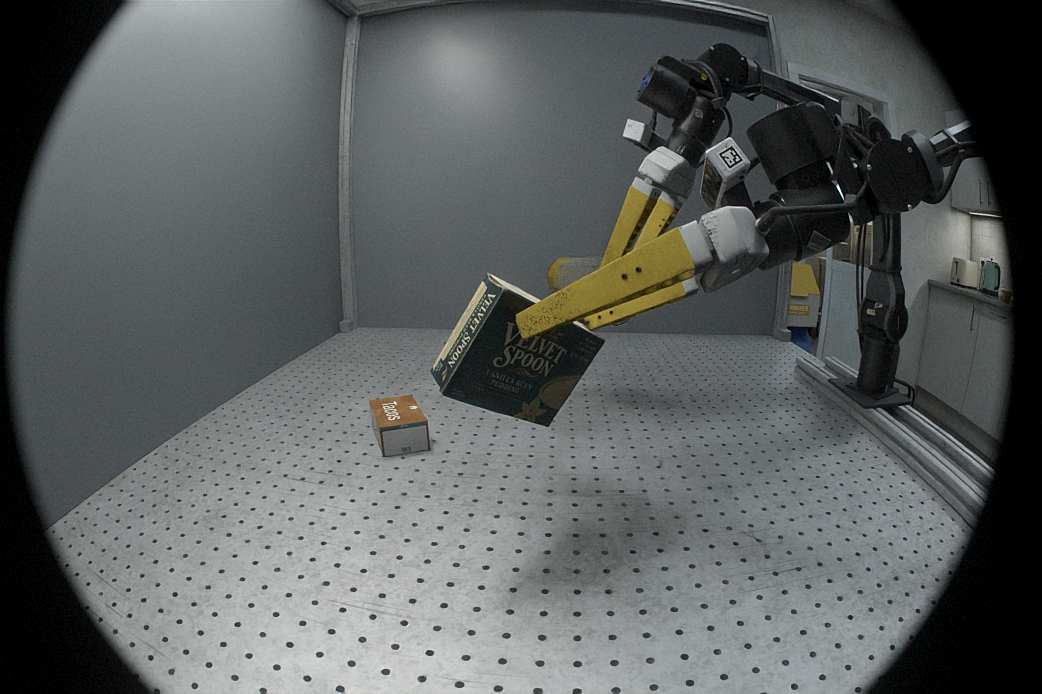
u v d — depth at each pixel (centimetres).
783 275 100.6
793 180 27.9
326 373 82.3
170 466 44.7
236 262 68.8
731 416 62.2
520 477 49.3
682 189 54.0
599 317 39.5
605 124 99.9
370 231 111.7
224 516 37.9
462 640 26.8
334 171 103.7
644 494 44.9
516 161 104.3
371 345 101.2
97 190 35.3
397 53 99.7
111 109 34.0
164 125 45.4
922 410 213.6
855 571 27.0
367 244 112.6
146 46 36.3
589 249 107.6
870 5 157.5
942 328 193.4
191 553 30.9
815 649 20.7
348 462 51.3
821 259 381.5
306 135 87.8
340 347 99.5
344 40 96.5
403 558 35.6
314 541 36.4
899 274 50.6
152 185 45.7
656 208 59.4
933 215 196.0
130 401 43.8
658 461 51.4
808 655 20.4
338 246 109.9
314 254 97.7
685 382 76.9
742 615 26.4
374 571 33.5
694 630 26.0
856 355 253.3
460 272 112.0
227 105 59.1
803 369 76.5
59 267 30.6
